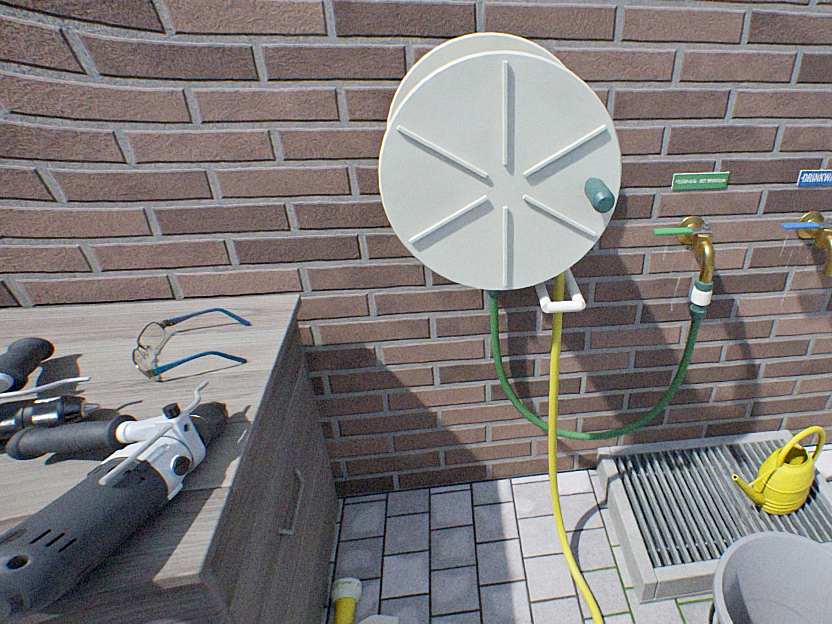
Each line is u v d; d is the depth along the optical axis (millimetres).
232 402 775
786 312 1289
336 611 1079
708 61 963
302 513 993
